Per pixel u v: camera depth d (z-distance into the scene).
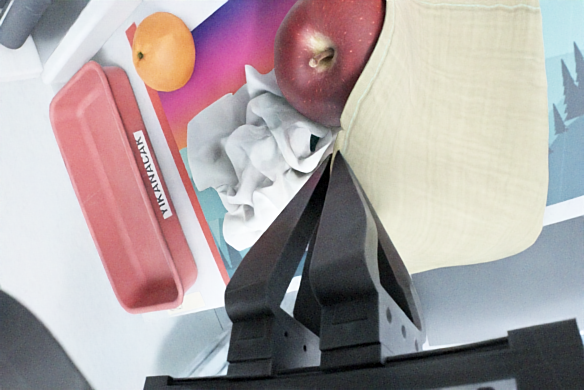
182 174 0.395
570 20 0.212
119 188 0.449
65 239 0.509
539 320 0.874
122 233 0.464
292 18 0.210
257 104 0.291
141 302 0.443
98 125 0.440
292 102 0.221
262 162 0.304
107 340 0.521
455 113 0.240
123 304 0.445
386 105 0.201
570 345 0.076
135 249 0.465
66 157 0.428
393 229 0.202
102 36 0.367
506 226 0.234
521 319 0.894
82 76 0.378
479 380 0.083
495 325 0.930
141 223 0.446
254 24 0.312
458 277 0.947
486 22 0.232
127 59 0.393
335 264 0.114
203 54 0.344
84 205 0.435
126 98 0.384
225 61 0.335
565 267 0.818
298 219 0.149
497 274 0.897
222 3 0.323
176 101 0.373
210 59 0.341
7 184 0.463
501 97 0.234
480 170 0.232
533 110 0.224
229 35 0.326
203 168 0.340
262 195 0.307
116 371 0.519
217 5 0.325
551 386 0.074
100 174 0.456
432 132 0.233
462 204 0.224
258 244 0.150
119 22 0.359
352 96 0.185
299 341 0.136
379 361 0.100
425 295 1.002
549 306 0.855
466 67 0.241
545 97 0.221
